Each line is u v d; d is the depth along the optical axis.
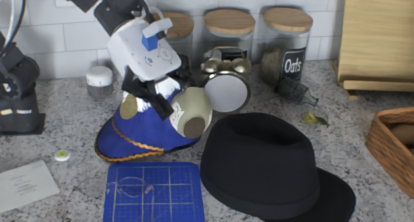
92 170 0.913
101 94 1.114
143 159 0.950
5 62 0.907
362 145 1.026
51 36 1.119
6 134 0.982
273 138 0.873
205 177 0.878
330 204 0.866
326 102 1.164
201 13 1.180
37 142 0.973
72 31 1.125
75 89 1.151
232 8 1.192
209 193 0.880
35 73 0.966
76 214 0.815
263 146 0.817
